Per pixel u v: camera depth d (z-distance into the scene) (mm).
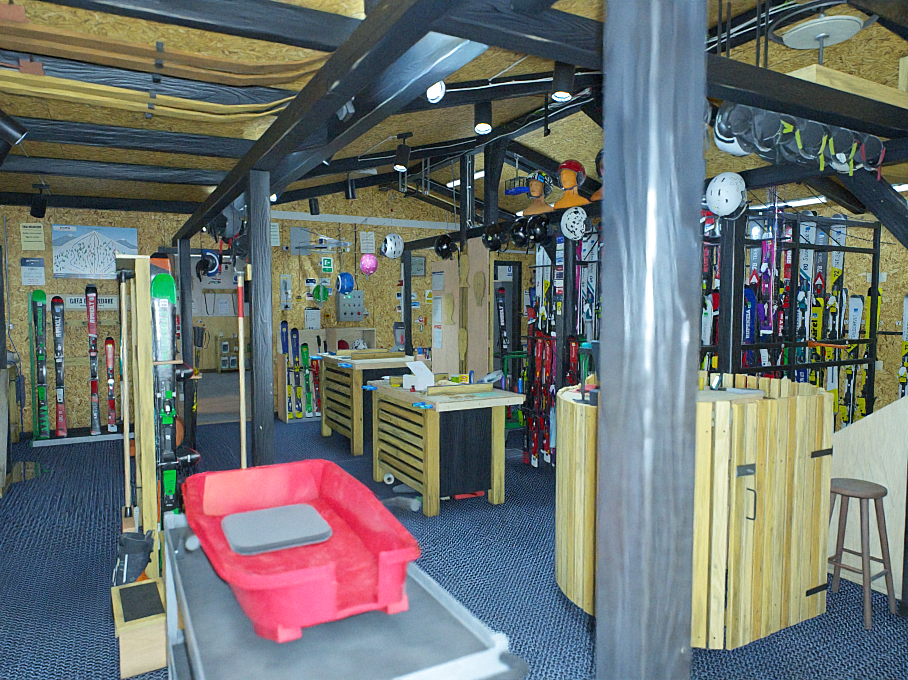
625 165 851
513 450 6363
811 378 5099
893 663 2593
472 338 6464
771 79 2366
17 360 6589
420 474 4482
